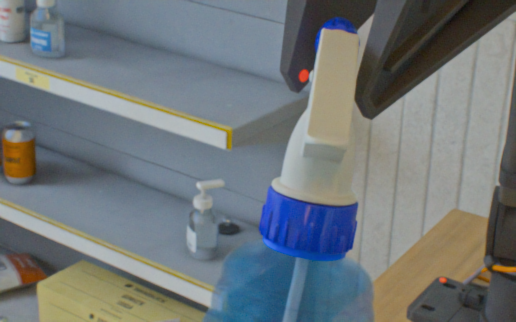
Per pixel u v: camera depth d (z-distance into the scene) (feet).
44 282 7.459
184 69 6.681
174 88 6.364
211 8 6.685
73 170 7.704
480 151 6.073
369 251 6.766
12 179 7.421
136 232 6.878
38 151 7.988
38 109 7.970
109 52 6.930
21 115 8.109
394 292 3.266
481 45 5.865
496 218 2.846
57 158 7.885
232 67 6.733
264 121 6.042
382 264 6.737
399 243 6.607
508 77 5.835
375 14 1.264
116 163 7.647
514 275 2.953
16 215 7.130
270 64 6.547
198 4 6.738
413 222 6.496
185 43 6.904
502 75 5.846
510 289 2.931
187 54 6.923
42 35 6.710
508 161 2.691
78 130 7.778
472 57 5.920
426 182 6.358
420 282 3.327
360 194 6.671
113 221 7.006
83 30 7.339
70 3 7.418
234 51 6.683
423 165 6.327
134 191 7.426
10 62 6.708
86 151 7.798
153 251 6.659
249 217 7.045
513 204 2.745
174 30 6.925
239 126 5.861
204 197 6.504
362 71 1.271
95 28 7.348
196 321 7.077
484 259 2.928
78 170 7.707
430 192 6.357
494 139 5.997
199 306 7.597
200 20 6.769
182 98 6.217
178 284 6.397
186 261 6.559
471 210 6.229
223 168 7.047
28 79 6.627
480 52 5.882
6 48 6.927
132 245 6.719
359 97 1.271
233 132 5.818
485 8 1.320
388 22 1.247
